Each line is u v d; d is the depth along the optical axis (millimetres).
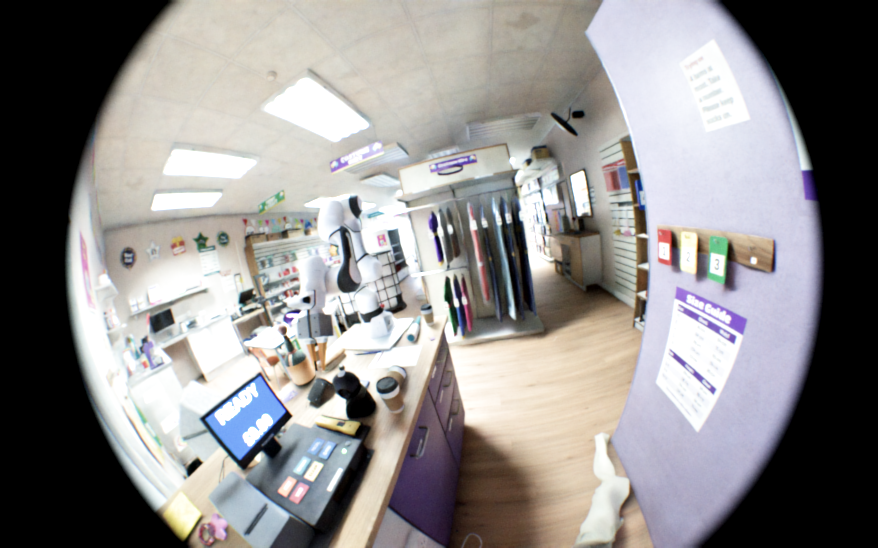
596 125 2006
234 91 819
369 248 6465
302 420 486
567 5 667
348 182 4478
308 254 5736
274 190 3246
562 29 952
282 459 286
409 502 357
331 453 331
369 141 2813
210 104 749
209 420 187
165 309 1530
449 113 2514
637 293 1632
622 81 414
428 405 688
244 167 1889
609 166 1893
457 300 2233
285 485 216
